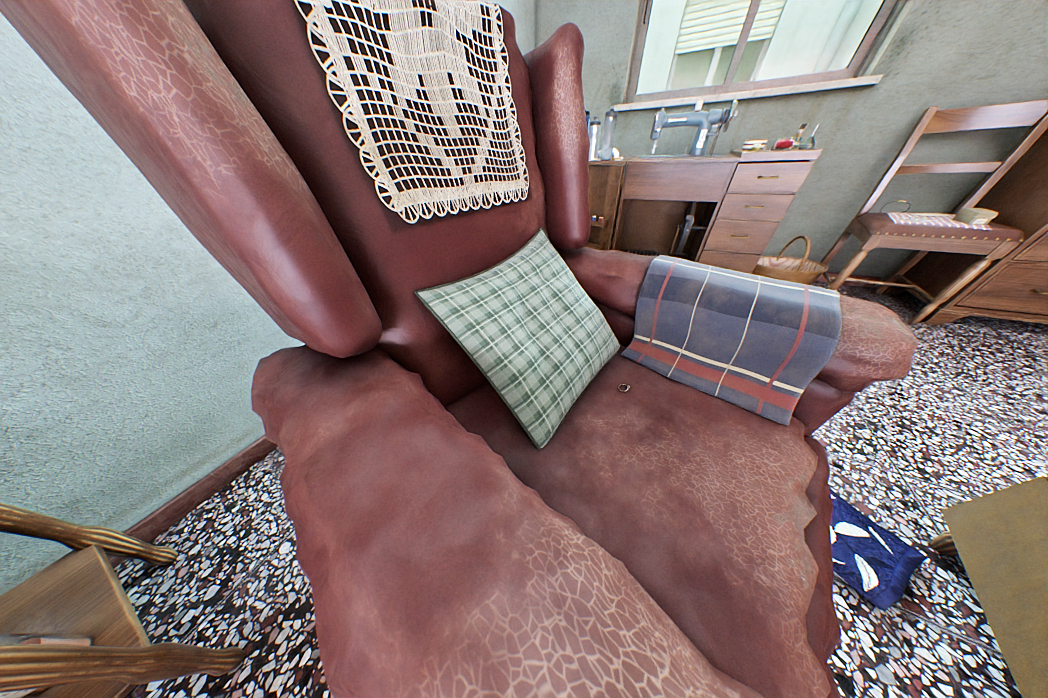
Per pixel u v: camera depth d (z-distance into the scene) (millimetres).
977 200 1319
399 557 191
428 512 212
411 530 203
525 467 419
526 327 471
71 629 475
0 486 542
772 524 349
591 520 356
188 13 214
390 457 251
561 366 466
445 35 386
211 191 226
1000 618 508
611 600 181
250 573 662
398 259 390
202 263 688
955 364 1171
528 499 233
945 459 844
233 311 760
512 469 415
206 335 724
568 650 161
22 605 504
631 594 186
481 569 186
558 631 168
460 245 460
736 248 1535
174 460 731
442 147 405
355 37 312
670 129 1727
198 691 527
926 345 1275
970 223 1187
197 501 787
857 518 687
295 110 293
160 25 194
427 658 154
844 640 554
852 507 707
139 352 637
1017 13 1141
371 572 188
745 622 279
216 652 511
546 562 189
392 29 343
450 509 213
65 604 500
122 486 666
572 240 645
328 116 310
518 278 501
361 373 353
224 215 233
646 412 501
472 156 445
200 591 641
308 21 285
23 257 505
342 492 229
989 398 1025
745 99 1529
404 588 181
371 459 253
